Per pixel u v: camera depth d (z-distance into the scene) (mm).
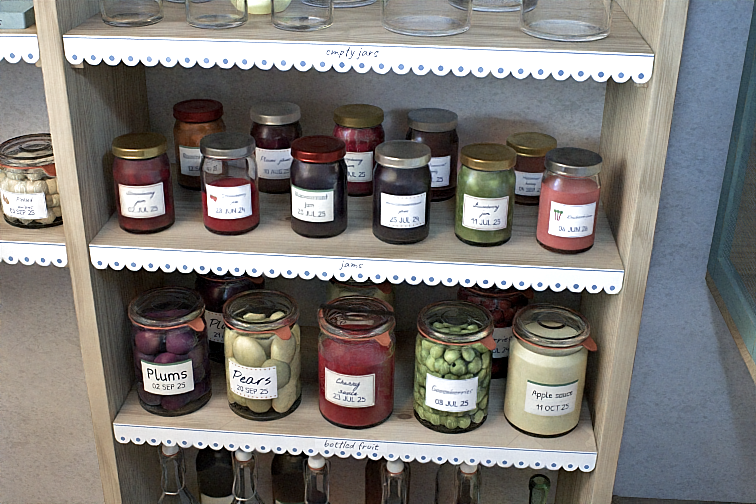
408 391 1418
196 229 1259
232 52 1089
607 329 1274
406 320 1572
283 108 1343
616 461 1293
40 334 1643
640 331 1547
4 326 1643
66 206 1189
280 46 1081
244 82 1415
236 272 1215
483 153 1189
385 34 1110
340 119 1314
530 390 1287
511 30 1138
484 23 1169
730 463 1647
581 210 1171
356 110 1336
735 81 1357
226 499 1618
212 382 1432
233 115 1439
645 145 1095
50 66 1110
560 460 1303
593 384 1362
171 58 1098
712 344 1547
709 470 1657
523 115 1405
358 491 1740
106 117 1261
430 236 1248
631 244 1150
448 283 1197
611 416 1261
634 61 1056
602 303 1321
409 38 1094
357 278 1204
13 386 1697
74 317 1621
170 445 1346
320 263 1199
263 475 1740
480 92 1395
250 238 1236
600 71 1065
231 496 1621
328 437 1317
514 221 1294
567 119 1402
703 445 1635
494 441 1312
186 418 1350
